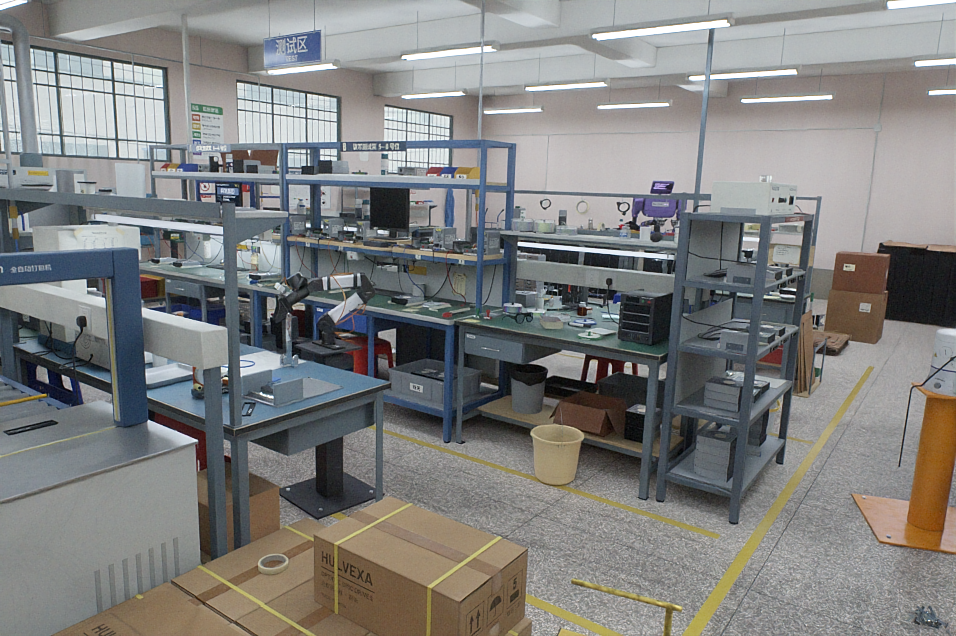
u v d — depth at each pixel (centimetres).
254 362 304.4
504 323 404.5
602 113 1260.8
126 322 220.6
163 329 222.9
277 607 199.3
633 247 433.0
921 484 329.5
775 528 329.4
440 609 172.9
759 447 390.7
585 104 1278.2
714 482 341.0
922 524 330.6
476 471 384.0
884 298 765.9
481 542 197.1
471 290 472.5
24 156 729.7
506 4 606.1
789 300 546.2
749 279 318.0
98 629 185.4
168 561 214.8
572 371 603.1
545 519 330.8
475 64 1042.5
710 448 343.8
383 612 185.5
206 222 610.8
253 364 301.4
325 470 341.1
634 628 250.3
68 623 192.0
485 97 1405.7
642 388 461.4
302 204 593.0
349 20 787.5
